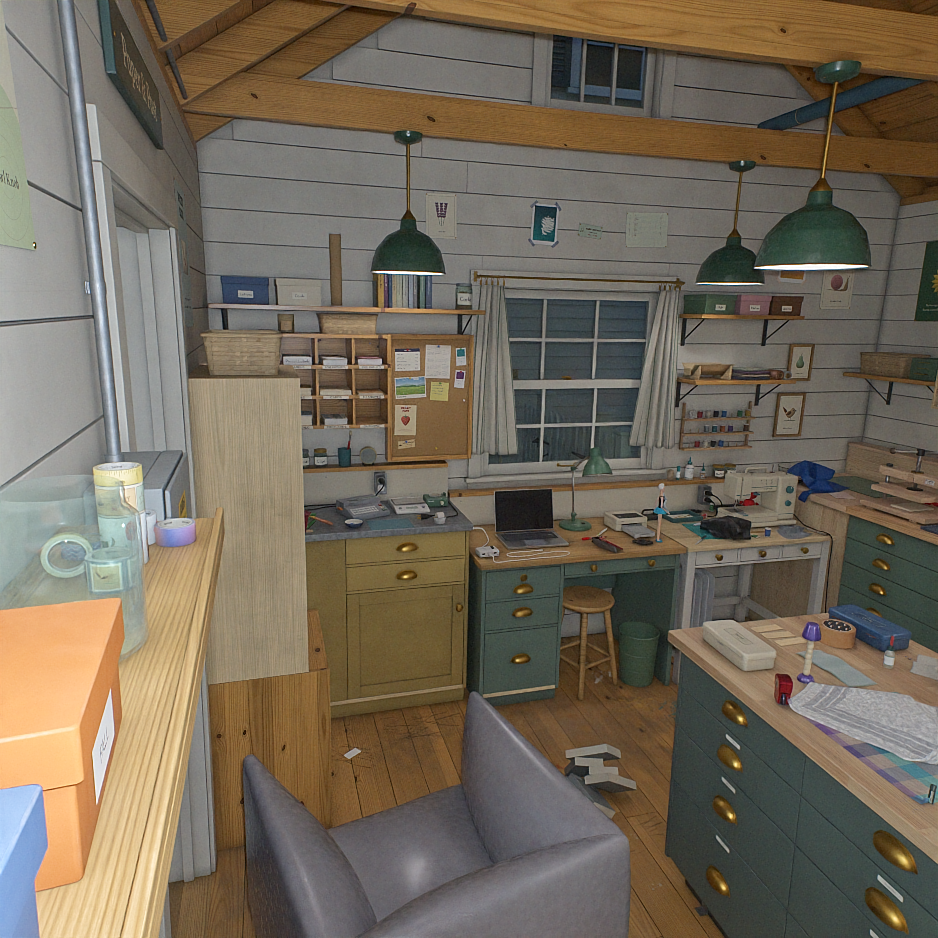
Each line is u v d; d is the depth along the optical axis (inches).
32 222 29.51
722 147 121.86
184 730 16.19
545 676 133.05
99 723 13.31
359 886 59.50
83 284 37.61
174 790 14.40
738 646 78.71
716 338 155.53
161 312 77.08
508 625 128.43
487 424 143.18
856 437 172.26
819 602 147.82
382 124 105.76
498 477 146.69
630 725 127.85
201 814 90.96
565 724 127.59
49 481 30.18
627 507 154.84
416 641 128.33
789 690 70.45
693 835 86.77
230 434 85.78
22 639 14.49
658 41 69.71
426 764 115.66
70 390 34.04
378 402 137.09
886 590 136.11
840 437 171.53
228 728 93.82
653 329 147.81
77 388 35.32
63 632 14.81
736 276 123.03
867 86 106.03
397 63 125.49
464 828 75.44
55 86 34.65
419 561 125.07
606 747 104.36
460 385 138.05
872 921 61.54
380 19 121.49
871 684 75.60
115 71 46.87
